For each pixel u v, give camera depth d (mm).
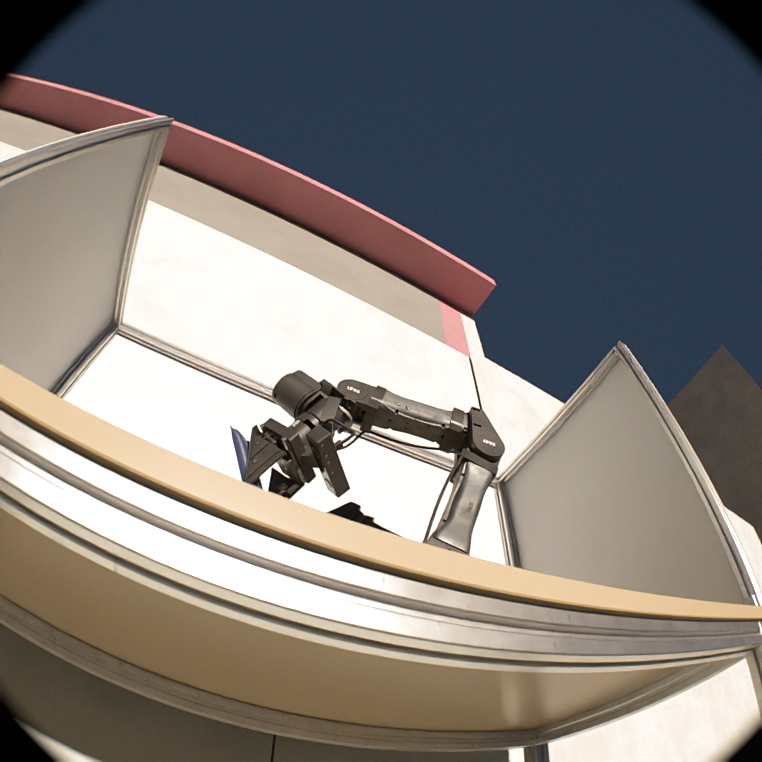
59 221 659
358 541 293
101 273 982
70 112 2097
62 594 411
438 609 297
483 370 2588
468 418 810
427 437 801
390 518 1262
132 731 560
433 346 2458
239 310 1757
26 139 1782
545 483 1378
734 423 6305
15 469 198
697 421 7183
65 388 953
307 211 2726
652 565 853
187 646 450
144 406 1101
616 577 939
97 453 236
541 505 1349
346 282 2472
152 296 1519
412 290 2910
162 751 563
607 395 1255
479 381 2453
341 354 1922
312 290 2200
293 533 273
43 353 811
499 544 1389
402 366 2122
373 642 279
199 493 258
